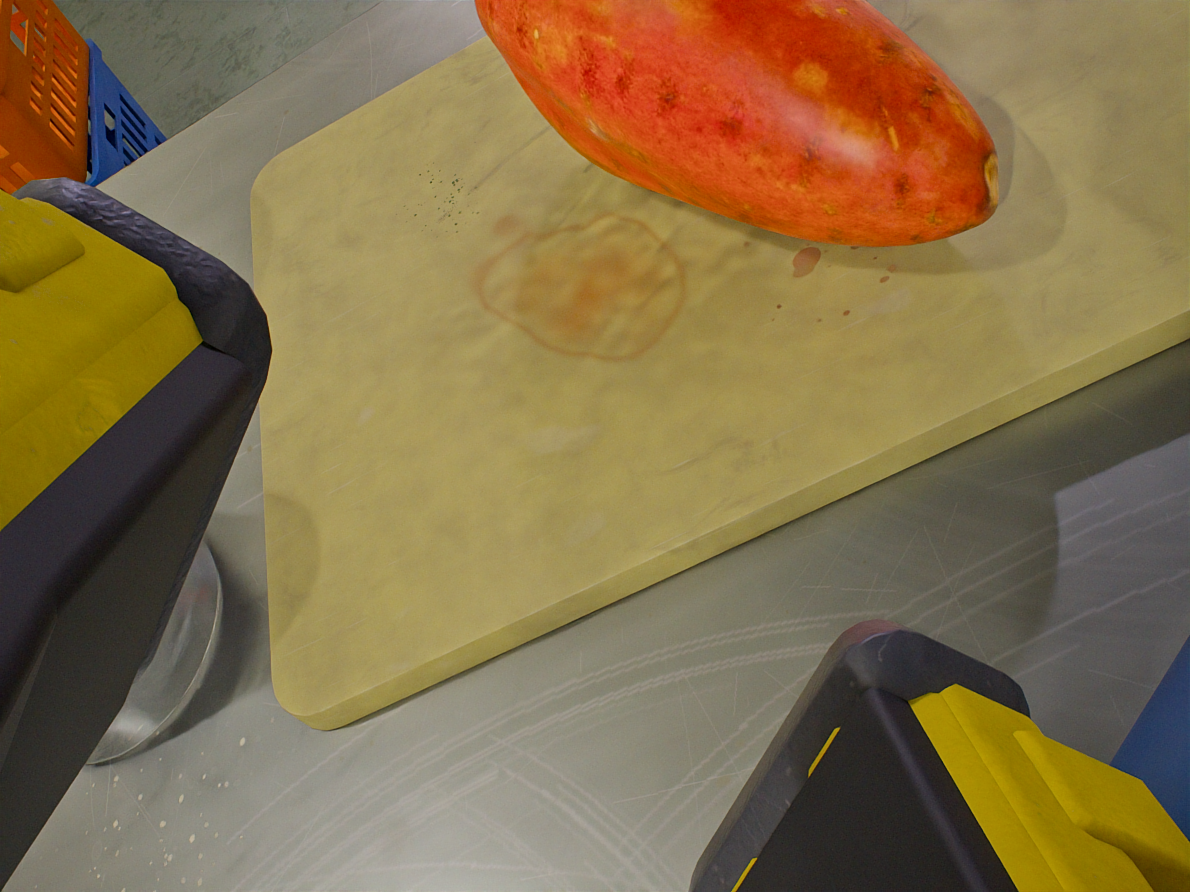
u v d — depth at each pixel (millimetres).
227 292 55
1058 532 324
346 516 409
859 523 349
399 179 482
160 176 577
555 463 385
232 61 2338
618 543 361
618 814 337
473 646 368
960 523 336
